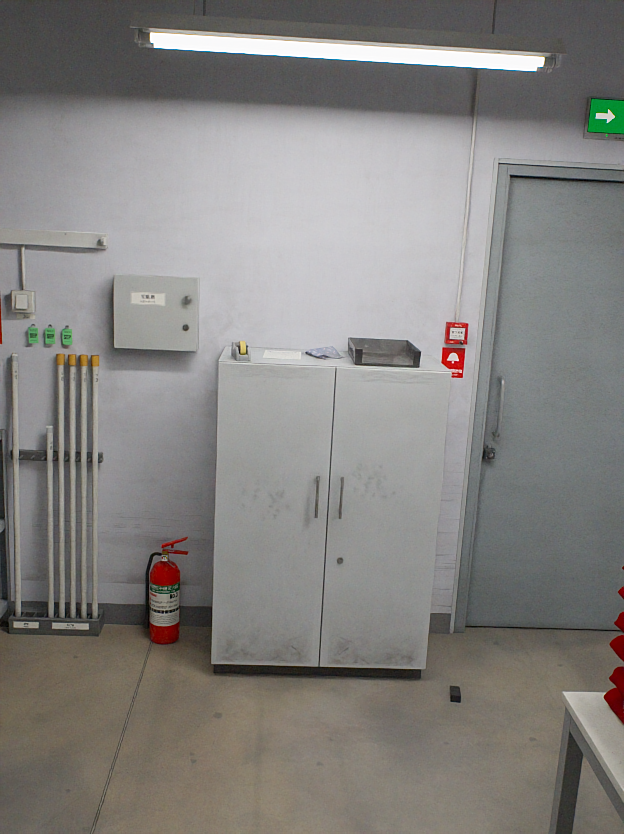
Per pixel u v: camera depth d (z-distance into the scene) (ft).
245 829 8.164
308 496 10.367
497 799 8.794
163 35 7.585
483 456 12.045
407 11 10.480
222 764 9.139
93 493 11.552
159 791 8.649
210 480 11.789
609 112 10.770
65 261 11.024
